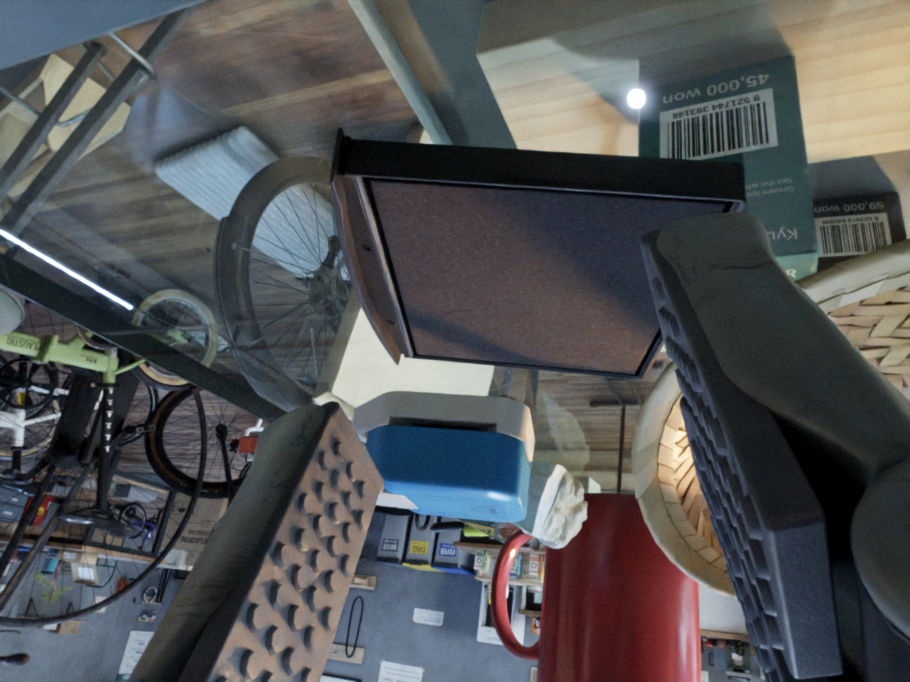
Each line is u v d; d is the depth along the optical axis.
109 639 10.312
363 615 6.133
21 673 9.040
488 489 0.204
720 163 0.104
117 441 2.420
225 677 0.064
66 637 9.663
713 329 0.057
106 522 2.172
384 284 0.141
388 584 6.170
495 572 0.388
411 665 5.766
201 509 7.598
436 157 0.107
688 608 0.316
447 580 5.970
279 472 0.087
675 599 0.312
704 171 0.103
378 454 0.217
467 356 0.173
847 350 0.051
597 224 0.112
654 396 0.173
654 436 0.185
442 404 0.218
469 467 0.208
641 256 0.119
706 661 4.941
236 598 0.070
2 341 1.949
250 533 0.078
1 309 0.931
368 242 0.126
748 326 0.055
